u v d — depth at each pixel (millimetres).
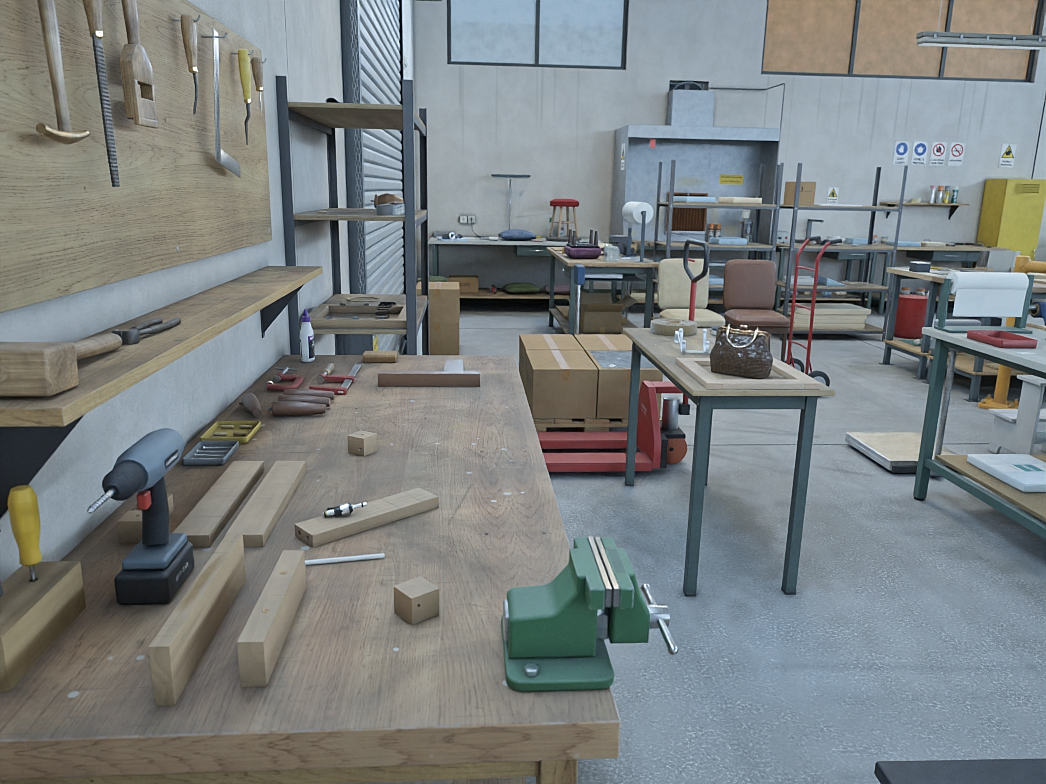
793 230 7872
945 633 2734
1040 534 3092
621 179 9591
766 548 3361
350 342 4093
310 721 874
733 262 6807
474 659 995
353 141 4142
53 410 904
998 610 2893
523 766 947
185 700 906
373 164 5060
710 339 3645
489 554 1282
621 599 925
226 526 1367
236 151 2120
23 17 1099
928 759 2119
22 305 1097
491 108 9802
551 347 5243
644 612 969
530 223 10178
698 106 9735
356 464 1684
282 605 1012
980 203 10544
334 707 899
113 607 1100
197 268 1866
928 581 3101
